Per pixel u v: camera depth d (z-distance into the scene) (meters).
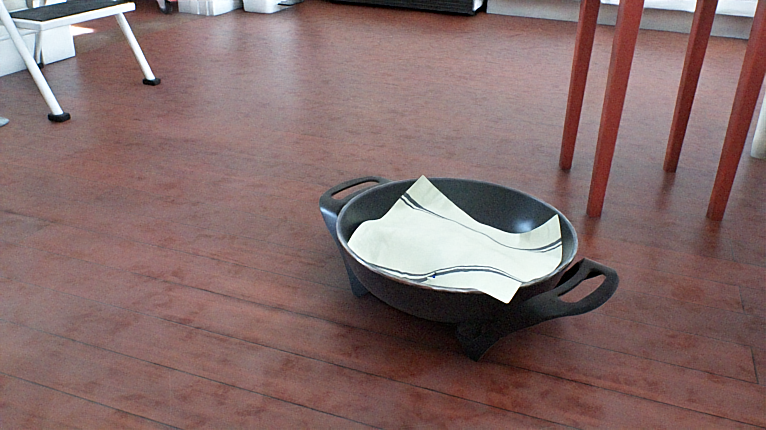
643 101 1.990
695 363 0.902
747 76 1.172
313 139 1.602
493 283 0.819
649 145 1.654
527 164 1.512
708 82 2.214
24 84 1.905
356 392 0.826
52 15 1.643
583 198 1.361
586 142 1.656
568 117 1.444
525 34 2.793
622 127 1.769
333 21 2.882
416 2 3.135
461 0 3.055
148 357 0.870
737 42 2.813
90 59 2.174
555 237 0.999
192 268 1.067
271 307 0.980
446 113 1.817
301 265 1.087
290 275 1.059
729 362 0.907
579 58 1.388
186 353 0.880
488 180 1.424
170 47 2.358
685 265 1.135
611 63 1.173
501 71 2.238
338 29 2.738
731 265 1.141
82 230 1.163
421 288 0.822
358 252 0.968
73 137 1.553
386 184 1.077
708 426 0.797
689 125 1.805
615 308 1.012
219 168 1.426
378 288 0.869
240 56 2.283
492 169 1.478
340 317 0.964
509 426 0.785
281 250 1.128
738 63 2.473
